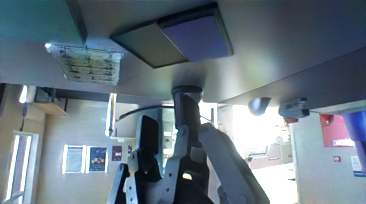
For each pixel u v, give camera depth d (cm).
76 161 366.0
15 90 224.2
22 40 21.0
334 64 31.0
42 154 339.2
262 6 17.3
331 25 19.8
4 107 200.8
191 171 11.2
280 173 925.0
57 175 342.6
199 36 20.9
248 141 1032.8
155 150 16.2
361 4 16.1
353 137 86.3
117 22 19.3
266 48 25.8
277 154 1240.8
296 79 39.3
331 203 235.2
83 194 356.1
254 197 7.2
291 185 657.7
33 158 308.5
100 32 20.9
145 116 17.4
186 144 11.4
